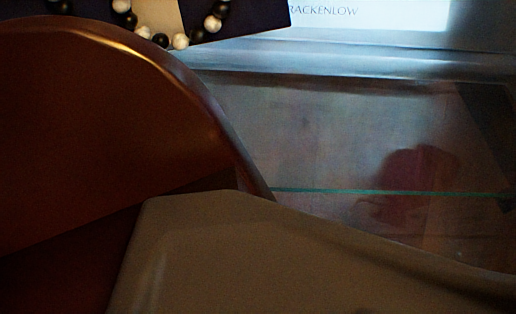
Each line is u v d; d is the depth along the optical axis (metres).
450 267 0.074
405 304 0.072
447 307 0.071
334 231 0.084
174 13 0.381
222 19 0.385
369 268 0.078
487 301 0.069
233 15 0.384
